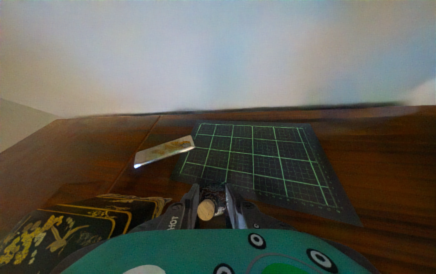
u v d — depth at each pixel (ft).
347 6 0.355
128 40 0.524
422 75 0.550
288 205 0.440
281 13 0.385
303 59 0.530
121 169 0.743
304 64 0.554
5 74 0.864
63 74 0.799
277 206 0.450
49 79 0.871
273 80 0.668
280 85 0.701
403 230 0.349
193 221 0.236
